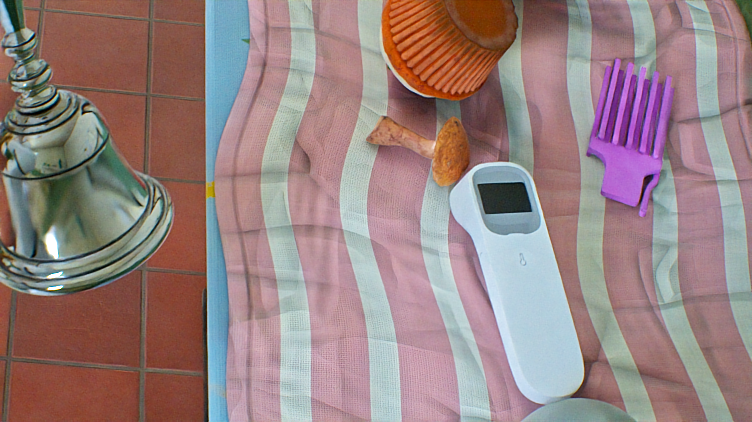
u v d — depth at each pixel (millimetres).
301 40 1015
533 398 845
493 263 870
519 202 895
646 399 875
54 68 2224
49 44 2254
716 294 939
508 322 854
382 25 971
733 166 1017
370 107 987
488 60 959
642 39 1086
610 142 998
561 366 849
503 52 961
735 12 1129
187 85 2253
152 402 1885
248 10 1026
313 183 934
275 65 994
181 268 2030
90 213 466
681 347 906
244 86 976
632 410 868
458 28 942
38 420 1835
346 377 845
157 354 1933
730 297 939
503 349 879
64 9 2309
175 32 2321
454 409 845
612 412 789
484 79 991
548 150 993
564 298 870
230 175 925
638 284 932
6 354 1887
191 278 2022
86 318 1947
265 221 907
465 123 994
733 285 946
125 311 1966
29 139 457
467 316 890
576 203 967
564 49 1062
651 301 925
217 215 904
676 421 869
